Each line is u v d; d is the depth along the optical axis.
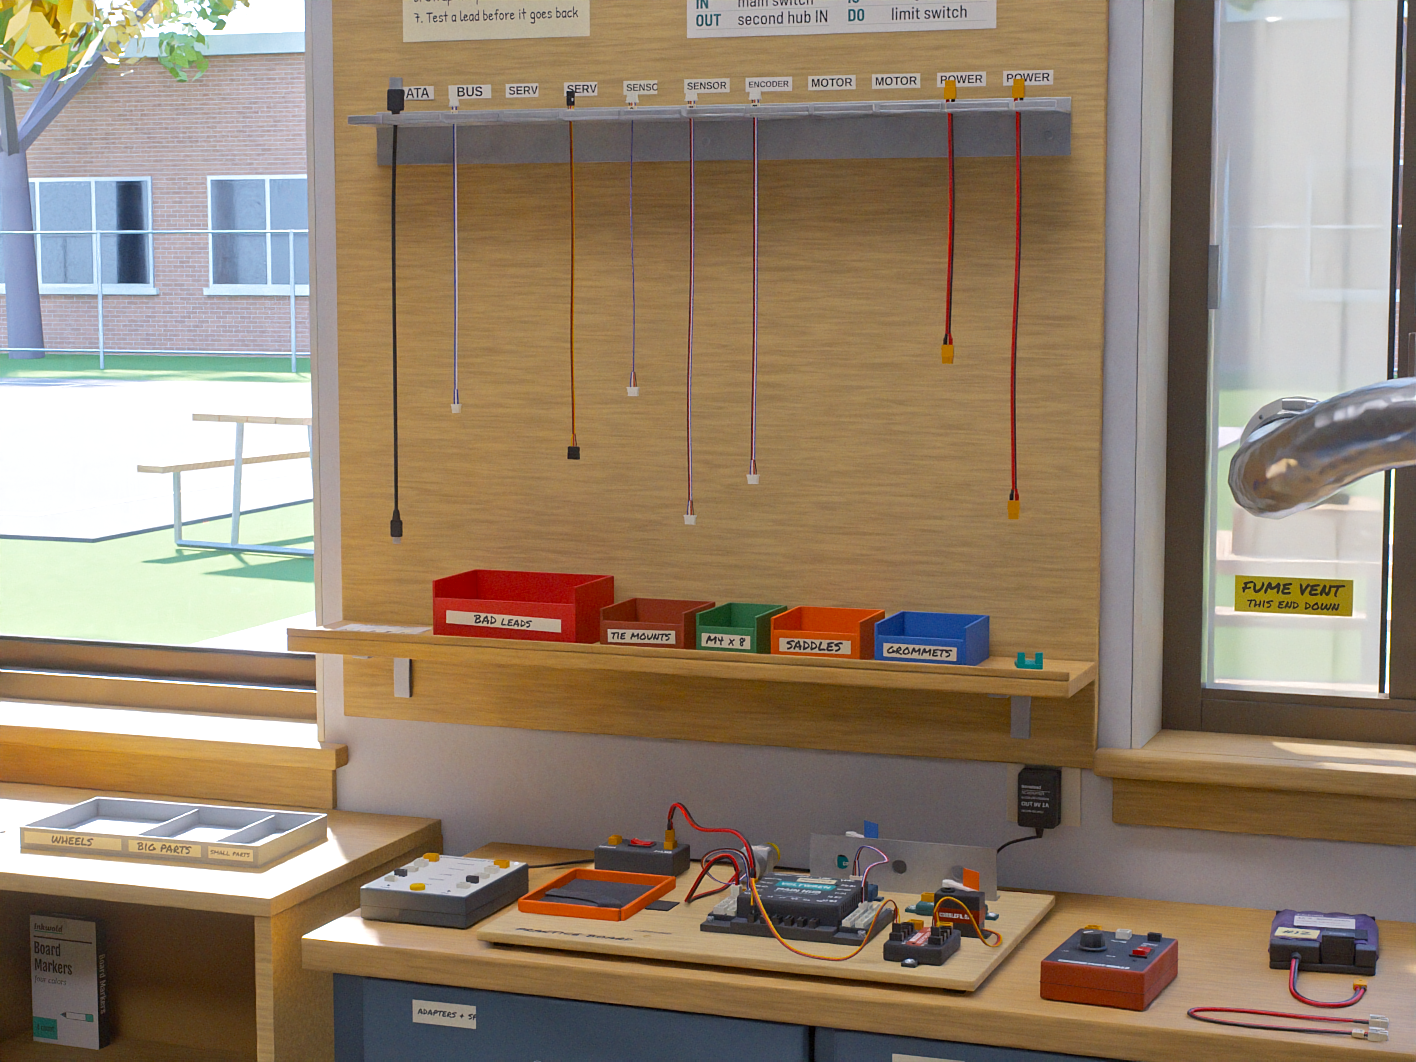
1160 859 2.353
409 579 2.580
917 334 2.369
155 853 2.427
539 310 2.500
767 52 2.392
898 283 2.370
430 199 2.529
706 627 2.368
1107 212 2.310
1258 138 2.379
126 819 2.587
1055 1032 1.999
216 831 2.533
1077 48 2.290
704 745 2.502
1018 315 2.333
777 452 2.429
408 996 2.204
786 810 2.478
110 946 2.760
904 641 2.302
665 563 2.480
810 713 2.443
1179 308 2.401
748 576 2.452
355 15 2.538
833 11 2.365
